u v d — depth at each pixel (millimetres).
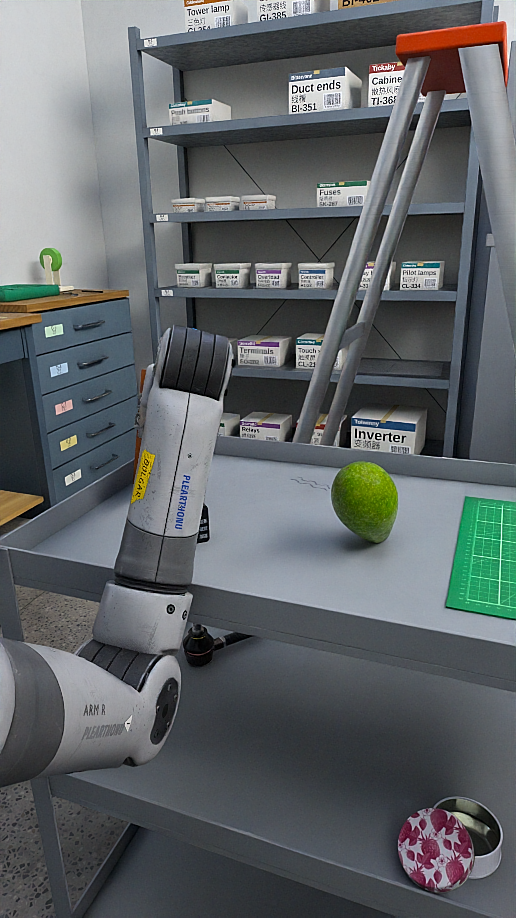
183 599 551
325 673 1017
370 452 985
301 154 3019
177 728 909
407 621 607
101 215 3507
